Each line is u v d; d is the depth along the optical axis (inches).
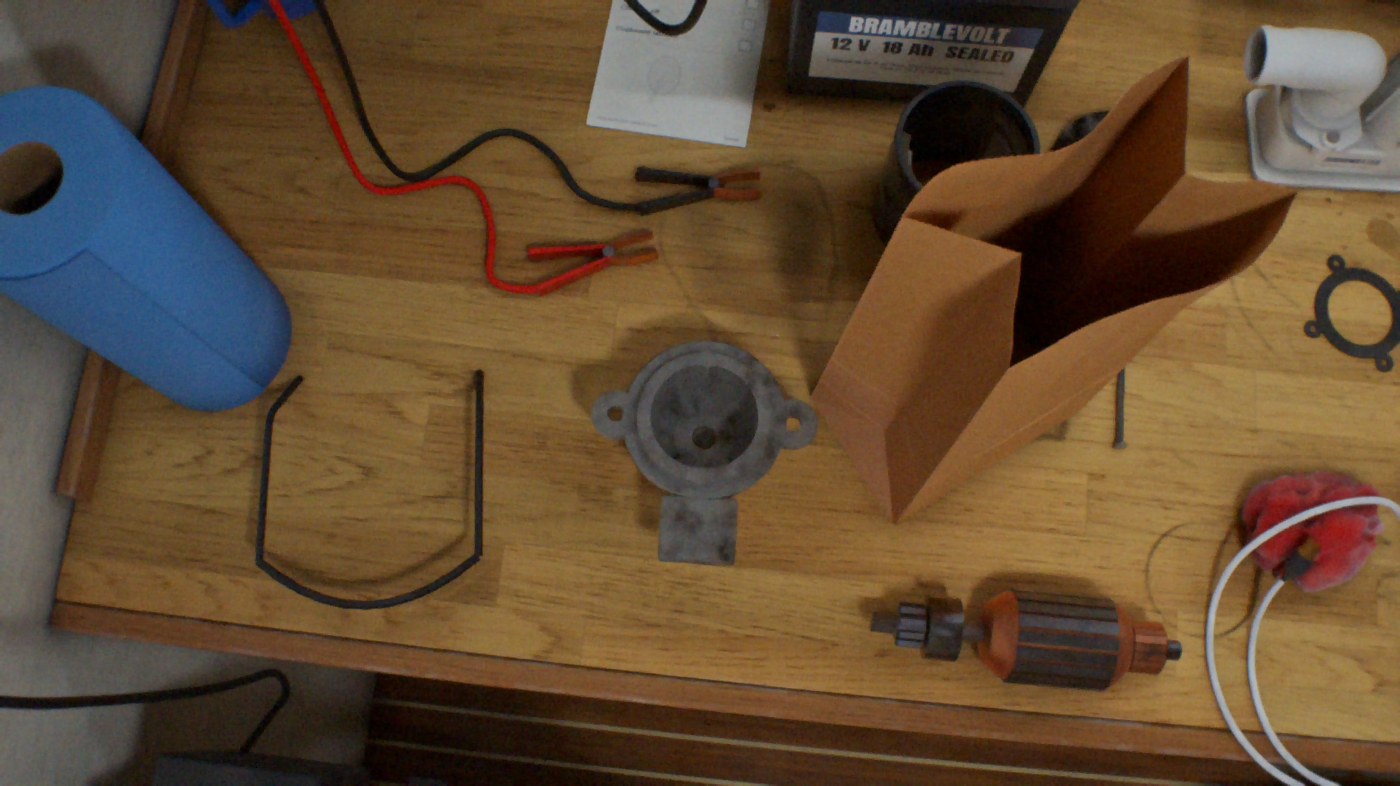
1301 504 30.98
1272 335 34.04
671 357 30.79
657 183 35.05
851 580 32.26
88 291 24.41
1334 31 30.67
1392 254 34.70
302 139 35.37
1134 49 36.29
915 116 31.83
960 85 31.04
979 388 22.17
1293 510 30.96
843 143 35.41
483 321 33.99
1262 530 31.05
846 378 29.87
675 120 35.51
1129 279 25.92
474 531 30.79
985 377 21.74
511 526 32.56
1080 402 31.34
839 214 34.85
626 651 31.76
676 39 36.18
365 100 35.69
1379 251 34.72
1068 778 64.98
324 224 34.70
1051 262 29.71
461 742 65.29
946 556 32.43
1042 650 29.53
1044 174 22.17
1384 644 31.87
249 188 34.97
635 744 65.34
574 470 32.95
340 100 35.69
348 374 33.58
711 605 32.08
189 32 35.14
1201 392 33.60
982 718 31.38
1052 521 32.68
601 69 35.92
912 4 30.68
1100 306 27.88
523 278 34.31
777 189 35.03
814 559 32.39
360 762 64.46
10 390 29.30
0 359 28.73
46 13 28.88
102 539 32.38
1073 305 28.67
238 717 46.56
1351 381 33.71
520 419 33.29
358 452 33.04
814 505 32.75
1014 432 28.84
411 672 31.60
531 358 33.73
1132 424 33.36
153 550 32.32
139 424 33.19
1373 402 33.56
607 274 34.35
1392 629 31.97
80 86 30.87
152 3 34.05
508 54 36.09
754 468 30.10
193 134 35.41
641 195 34.96
